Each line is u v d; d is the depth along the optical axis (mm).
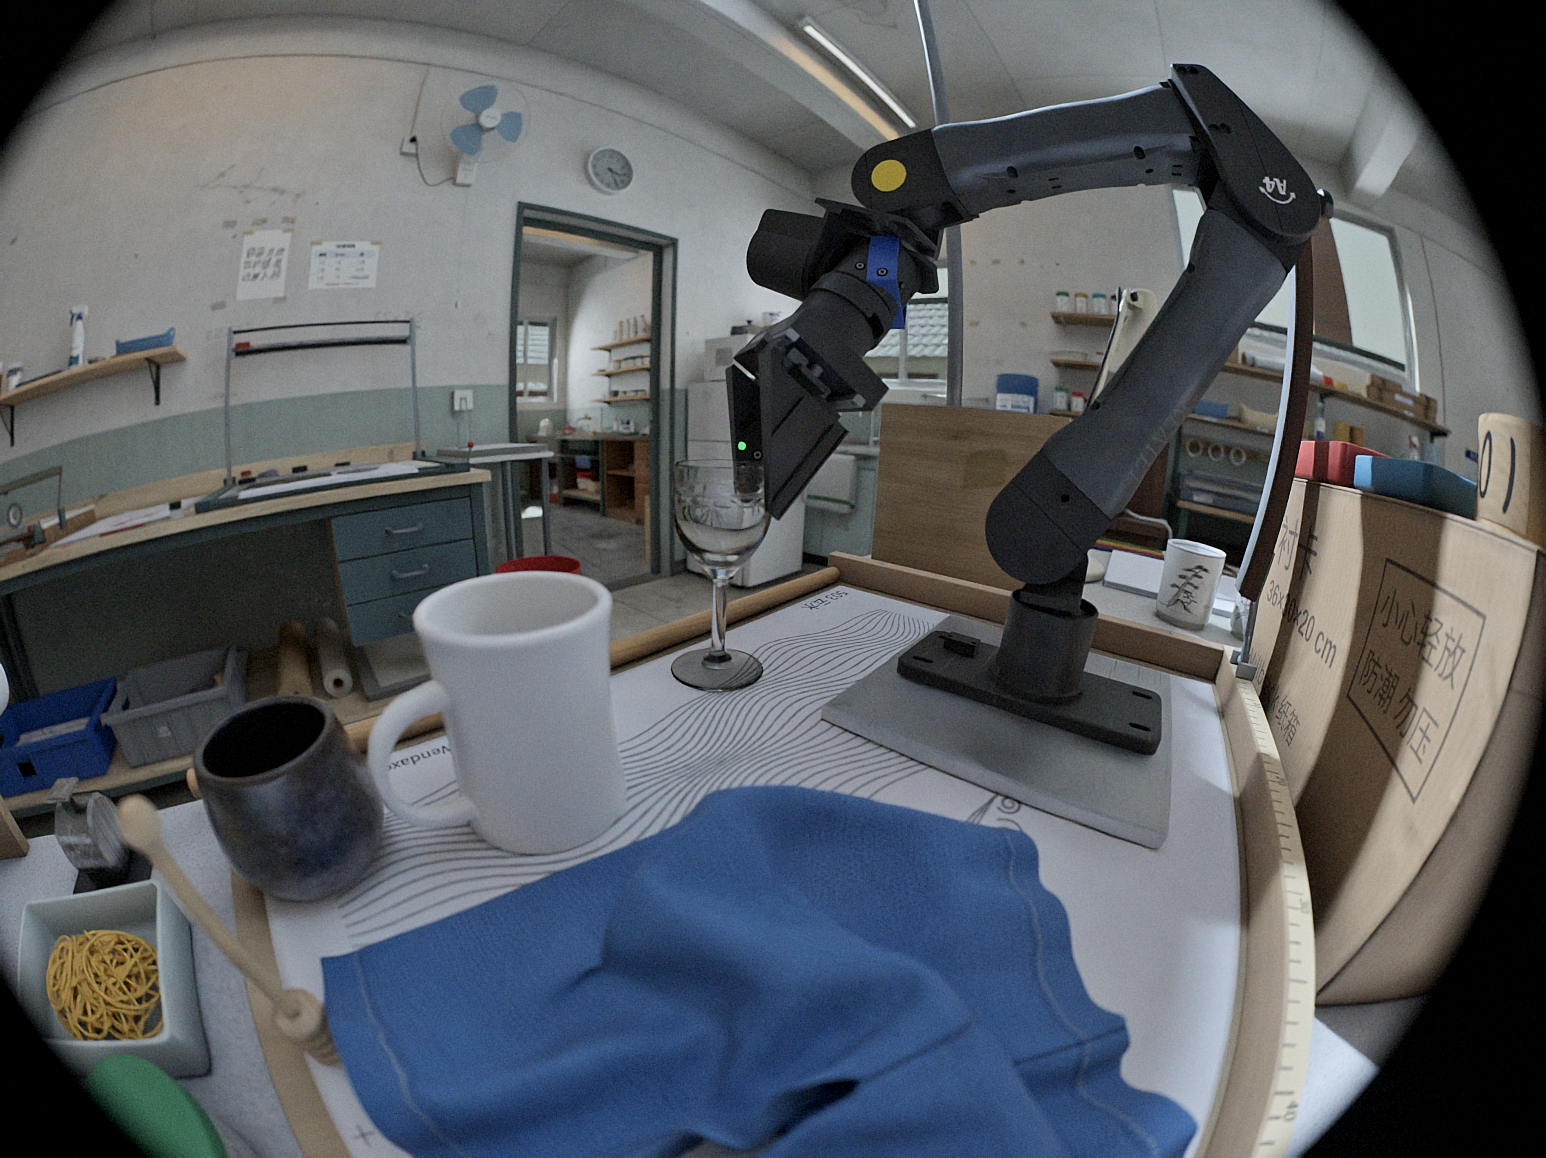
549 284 5670
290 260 1265
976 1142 50
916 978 101
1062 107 171
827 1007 100
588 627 180
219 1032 55
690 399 2880
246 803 108
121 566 981
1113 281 2082
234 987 79
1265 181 97
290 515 992
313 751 136
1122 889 143
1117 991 97
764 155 2896
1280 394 1505
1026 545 263
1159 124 134
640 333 4842
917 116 2209
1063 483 241
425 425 1903
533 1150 62
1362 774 81
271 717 162
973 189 237
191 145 685
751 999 104
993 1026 96
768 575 2935
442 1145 52
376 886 149
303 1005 71
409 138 1388
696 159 2521
